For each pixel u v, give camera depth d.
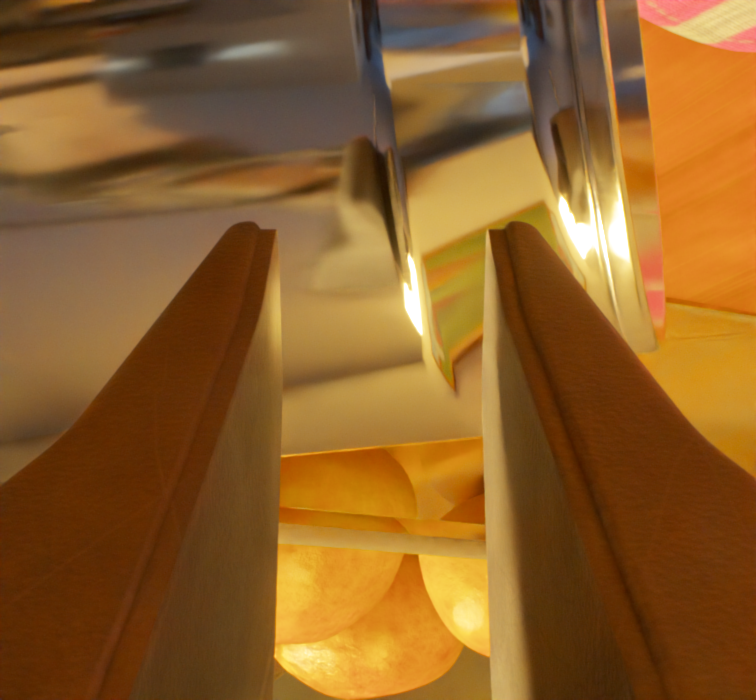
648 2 0.182
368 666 0.442
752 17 0.185
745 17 0.185
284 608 0.327
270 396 0.084
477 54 0.109
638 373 0.069
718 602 0.052
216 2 0.109
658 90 0.208
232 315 0.076
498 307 0.081
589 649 0.056
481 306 0.116
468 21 0.108
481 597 0.371
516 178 0.112
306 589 0.324
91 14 0.111
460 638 0.388
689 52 0.199
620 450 0.062
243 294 0.079
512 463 0.075
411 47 0.107
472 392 0.122
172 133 0.110
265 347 0.080
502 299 0.079
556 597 0.063
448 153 0.109
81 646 0.050
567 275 0.081
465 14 0.108
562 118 0.111
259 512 0.079
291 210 0.110
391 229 0.110
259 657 0.080
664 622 0.051
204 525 0.062
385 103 0.107
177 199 0.112
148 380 0.069
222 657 0.068
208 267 0.082
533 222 0.114
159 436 0.064
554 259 0.083
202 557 0.062
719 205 0.246
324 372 0.119
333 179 0.109
